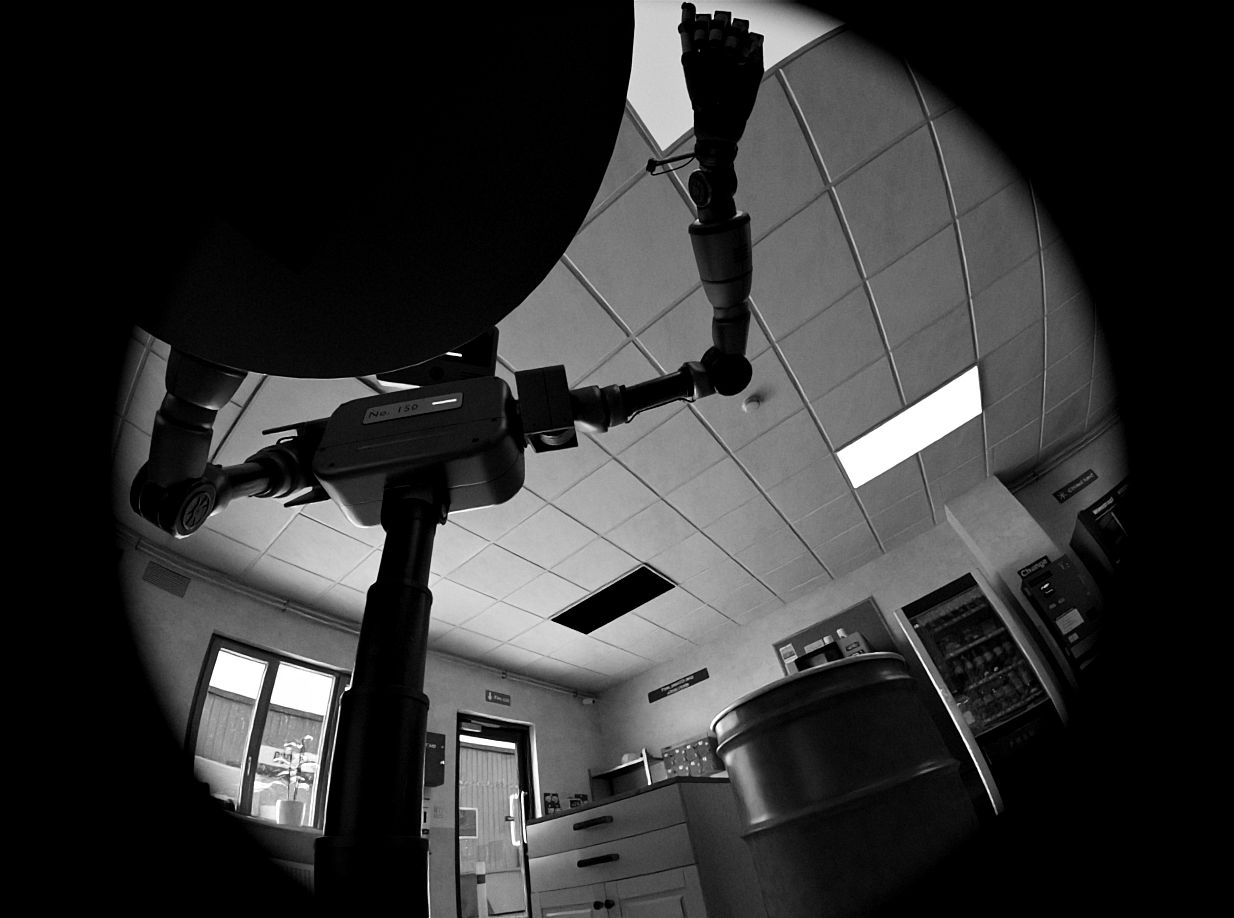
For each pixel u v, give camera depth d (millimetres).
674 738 5119
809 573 4653
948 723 3586
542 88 357
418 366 1287
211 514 761
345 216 399
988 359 2914
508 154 391
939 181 1988
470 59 324
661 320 2341
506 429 1075
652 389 1200
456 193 407
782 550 4218
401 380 1262
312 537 3027
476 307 492
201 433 644
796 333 2534
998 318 2666
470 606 3984
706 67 767
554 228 447
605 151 404
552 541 3516
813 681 1104
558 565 3761
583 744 5342
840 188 1977
